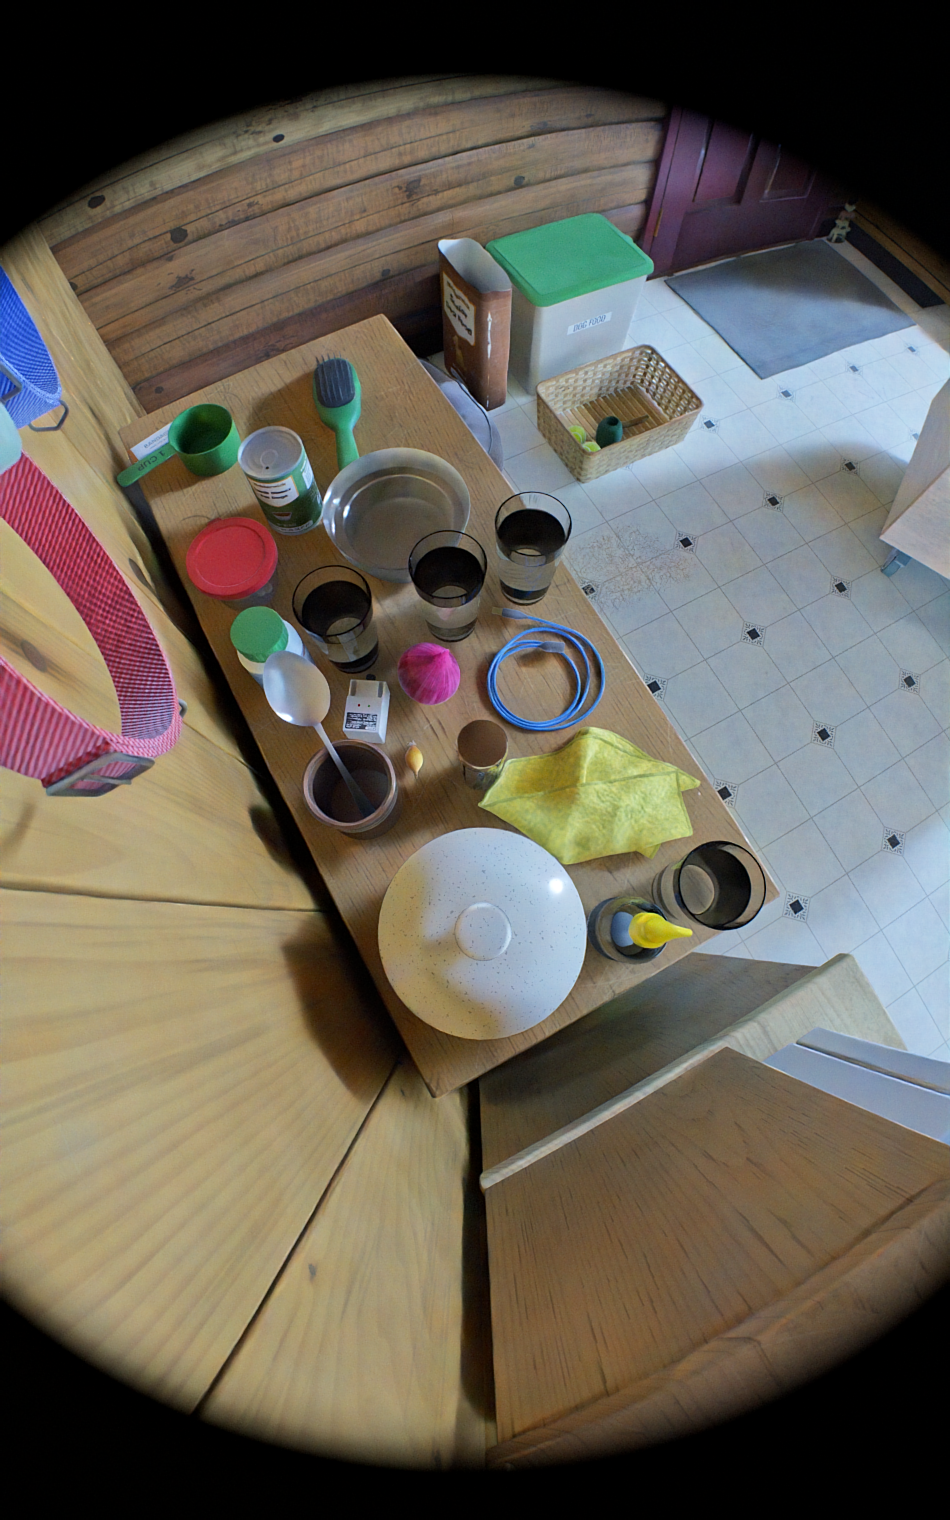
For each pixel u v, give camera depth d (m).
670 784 0.669
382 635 0.725
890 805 1.537
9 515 0.220
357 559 0.702
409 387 0.818
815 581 1.697
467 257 1.565
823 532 1.738
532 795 0.659
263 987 0.395
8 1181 0.138
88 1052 0.201
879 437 1.832
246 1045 0.325
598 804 0.643
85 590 0.249
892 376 1.904
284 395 0.818
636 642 1.653
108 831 0.301
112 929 0.259
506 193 1.506
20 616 0.315
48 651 0.331
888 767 1.562
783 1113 0.424
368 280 1.570
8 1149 0.145
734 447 1.814
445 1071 0.608
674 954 0.634
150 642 0.256
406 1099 0.590
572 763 0.661
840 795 1.545
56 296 0.926
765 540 1.731
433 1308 0.351
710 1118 0.479
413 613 0.732
